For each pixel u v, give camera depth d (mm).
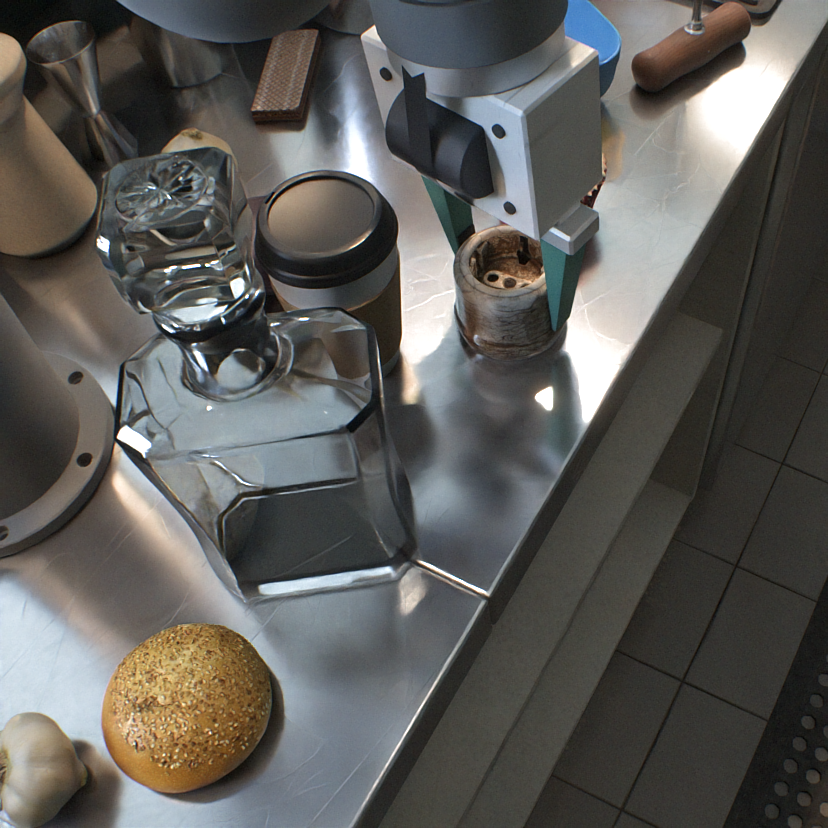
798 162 854
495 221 568
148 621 441
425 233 564
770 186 889
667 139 605
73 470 471
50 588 450
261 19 244
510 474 480
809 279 1525
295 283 420
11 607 444
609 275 546
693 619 1396
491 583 450
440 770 810
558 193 403
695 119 615
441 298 538
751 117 616
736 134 608
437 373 512
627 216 570
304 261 412
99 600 446
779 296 1171
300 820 395
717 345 1049
